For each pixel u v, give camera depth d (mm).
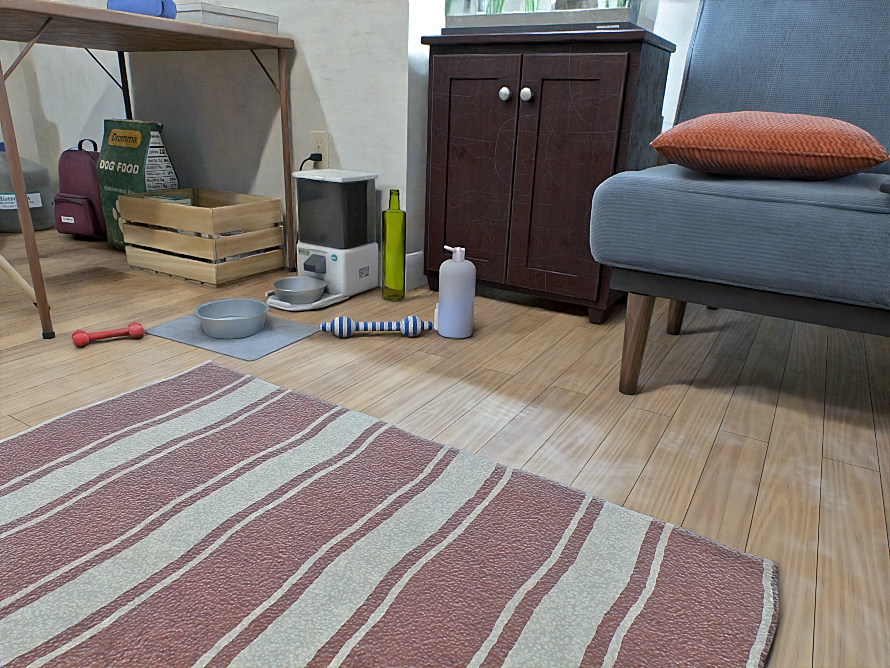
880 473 1013
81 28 1510
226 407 1133
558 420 1147
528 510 871
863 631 696
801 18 1430
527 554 787
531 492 907
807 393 1301
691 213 1057
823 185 1023
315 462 971
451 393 1240
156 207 1895
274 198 2034
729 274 1056
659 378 1348
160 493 878
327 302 1729
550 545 805
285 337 1494
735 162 1061
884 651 671
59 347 1393
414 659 631
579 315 1748
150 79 2263
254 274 1993
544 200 1626
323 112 1896
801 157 1010
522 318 1705
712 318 1766
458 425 1116
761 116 1096
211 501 868
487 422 1130
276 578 731
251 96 2030
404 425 1109
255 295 1819
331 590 717
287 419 1097
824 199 972
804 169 1021
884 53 1345
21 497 861
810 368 1434
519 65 1554
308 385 1252
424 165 1873
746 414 1198
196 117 2193
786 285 1019
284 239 2122
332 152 1921
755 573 762
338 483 918
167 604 688
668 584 742
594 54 1454
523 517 858
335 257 1759
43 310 1415
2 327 1498
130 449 987
